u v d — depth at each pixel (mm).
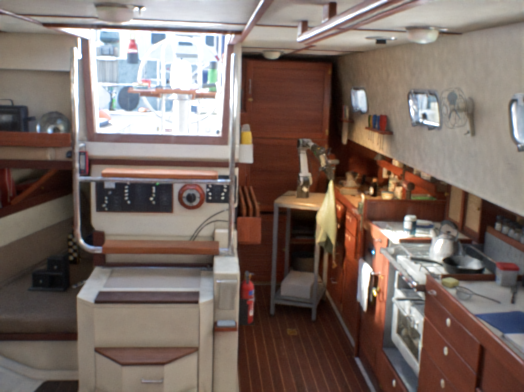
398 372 3057
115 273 3482
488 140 2401
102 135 3486
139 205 3590
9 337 3427
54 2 1901
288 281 4546
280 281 5219
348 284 4263
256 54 5103
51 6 2016
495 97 2275
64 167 3507
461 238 3266
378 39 2843
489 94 2320
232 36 2852
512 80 2122
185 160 3564
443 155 2932
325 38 2923
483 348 2101
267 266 5190
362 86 4295
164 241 3515
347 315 4262
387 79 3651
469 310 2287
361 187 4956
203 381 3181
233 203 3395
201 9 1951
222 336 3234
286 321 4426
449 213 3693
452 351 2326
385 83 3710
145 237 3620
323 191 5125
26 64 3398
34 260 4322
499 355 1947
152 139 3515
